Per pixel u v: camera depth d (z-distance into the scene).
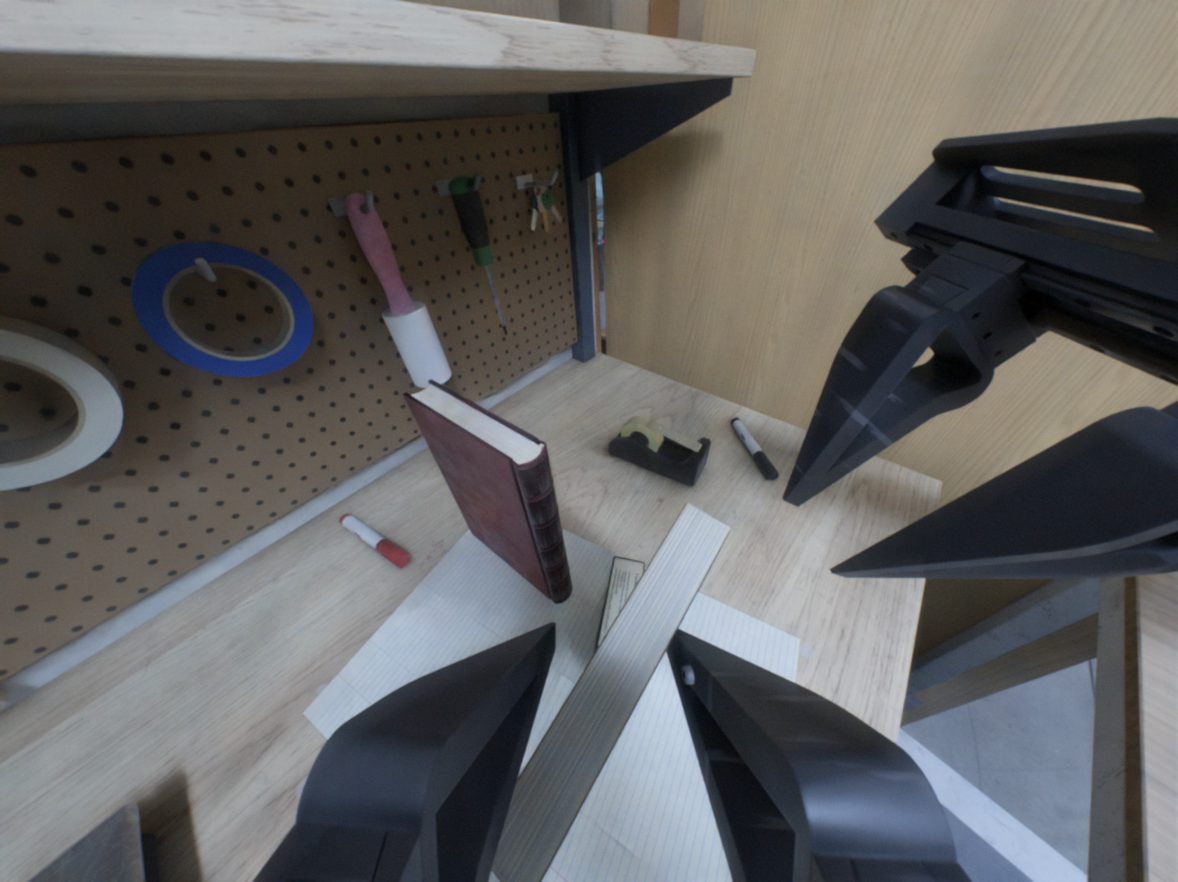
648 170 0.619
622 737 0.329
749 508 0.509
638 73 0.294
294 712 0.355
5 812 0.311
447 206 0.473
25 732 0.353
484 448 0.281
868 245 0.478
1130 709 0.323
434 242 0.479
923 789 0.051
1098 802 0.303
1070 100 0.331
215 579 0.465
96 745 0.343
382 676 0.374
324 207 0.380
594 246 0.759
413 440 0.615
